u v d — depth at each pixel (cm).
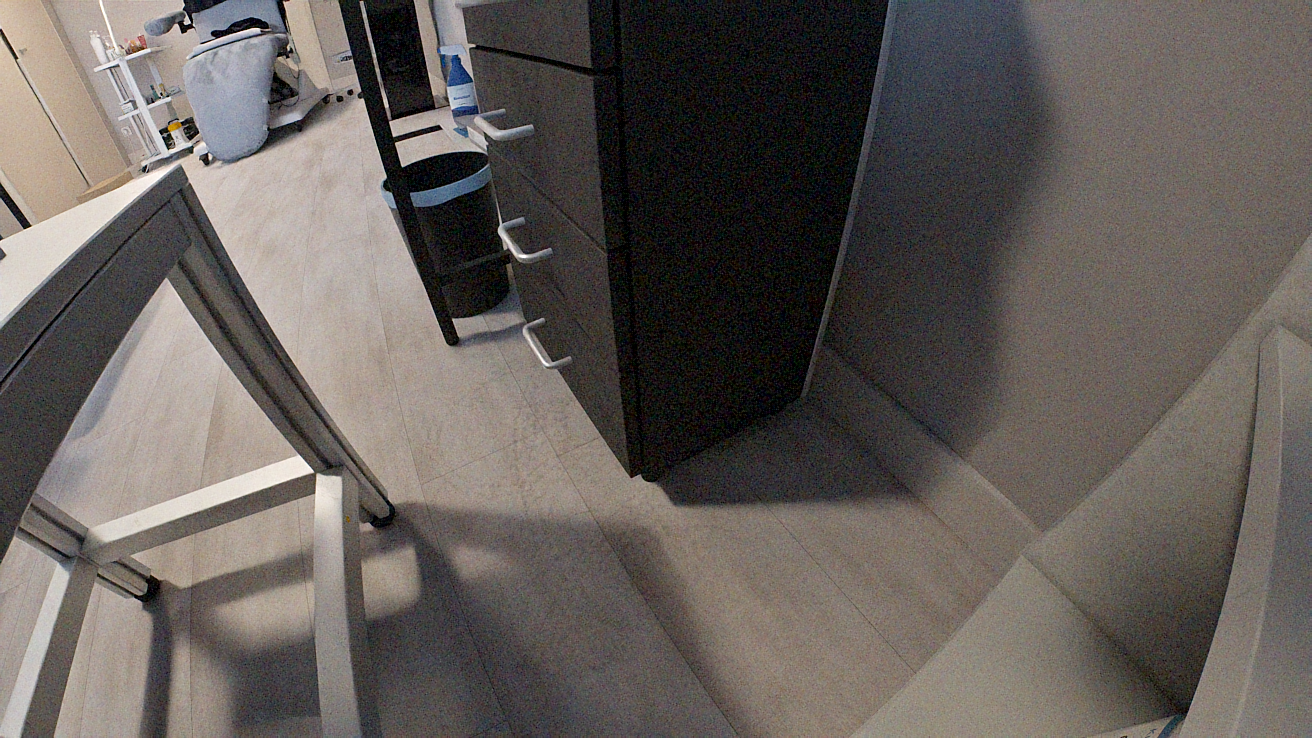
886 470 61.8
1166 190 23.9
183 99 276.0
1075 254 32.2
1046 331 37.0
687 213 34.3
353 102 282.5
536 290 58.5
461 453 63.4
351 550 39.3
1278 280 16.9
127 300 17.8
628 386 43.3
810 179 39.3
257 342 32.7
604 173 28.9
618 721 40.0
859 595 49.3
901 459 58.8
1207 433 22.7
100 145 225.3
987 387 45.0
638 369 42.2
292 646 41.7
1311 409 12.1
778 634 46.5
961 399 48.6
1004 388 43.1
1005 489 46.7
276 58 218.5
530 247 52.8
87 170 206.9
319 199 137.9
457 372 75.2
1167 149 22.7
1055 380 37.7
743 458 63.7
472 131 114.3
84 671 33.0
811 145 36.7
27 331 11.0
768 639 46.2
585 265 38.0
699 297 40.8
